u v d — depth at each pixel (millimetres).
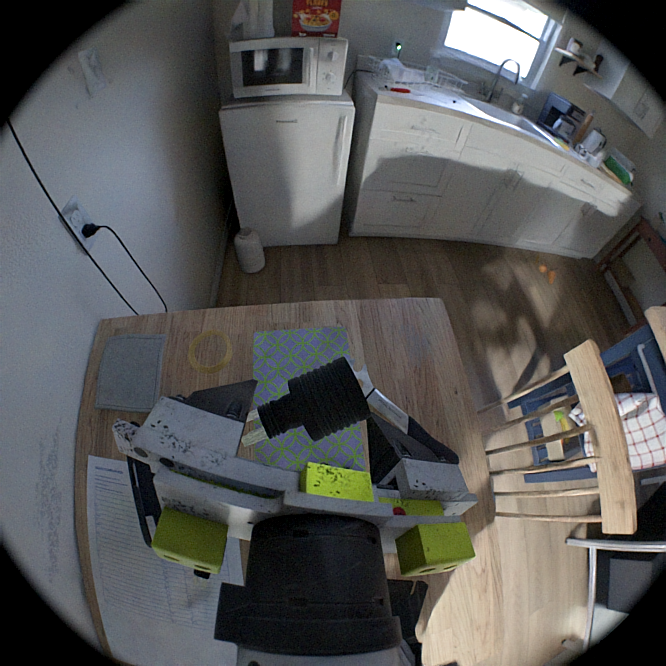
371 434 183
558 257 1908
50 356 296
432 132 930
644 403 460
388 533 101
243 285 1396
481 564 311
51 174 245
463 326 1420
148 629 196
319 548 74
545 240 1653
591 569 638
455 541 93
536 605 710
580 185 1149
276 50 651
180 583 257
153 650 174
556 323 1533
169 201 759
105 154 383
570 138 1308
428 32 836
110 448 335
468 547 91
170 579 256
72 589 174
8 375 198
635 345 541
